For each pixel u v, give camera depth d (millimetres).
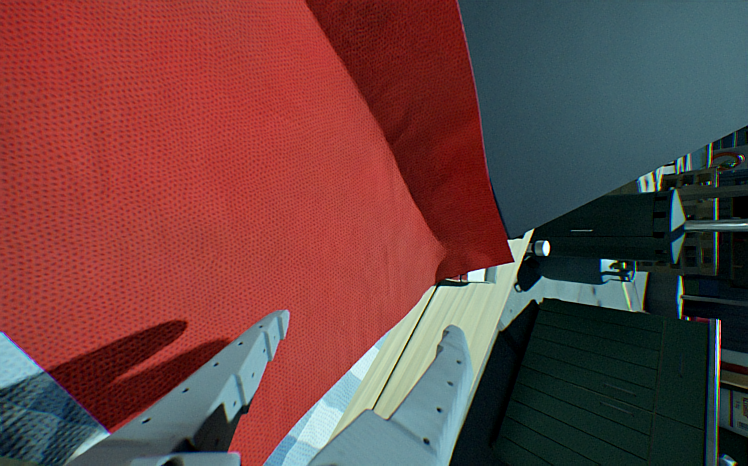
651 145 217
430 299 265
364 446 52
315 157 185
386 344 227
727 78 202
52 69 113
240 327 157
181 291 140
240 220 157
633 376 1571
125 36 126
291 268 175
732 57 197
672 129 214
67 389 116
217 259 150
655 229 1377
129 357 128
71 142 116
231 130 154
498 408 1871
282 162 171
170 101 137
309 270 183
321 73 187
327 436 193
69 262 116
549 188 226
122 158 126
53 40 113
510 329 1971
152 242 133
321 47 187
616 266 1892
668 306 5151
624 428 1457
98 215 121
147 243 131
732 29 190
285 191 173
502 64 190
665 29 188
